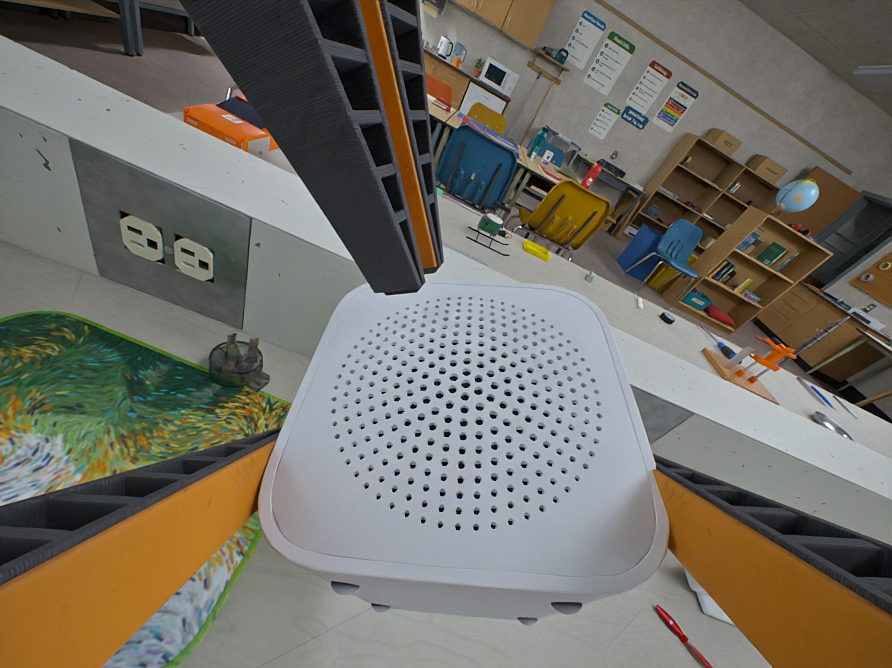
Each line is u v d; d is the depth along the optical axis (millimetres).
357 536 69
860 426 983
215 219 254
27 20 2258
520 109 5153
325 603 207
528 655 232
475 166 1857
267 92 57
